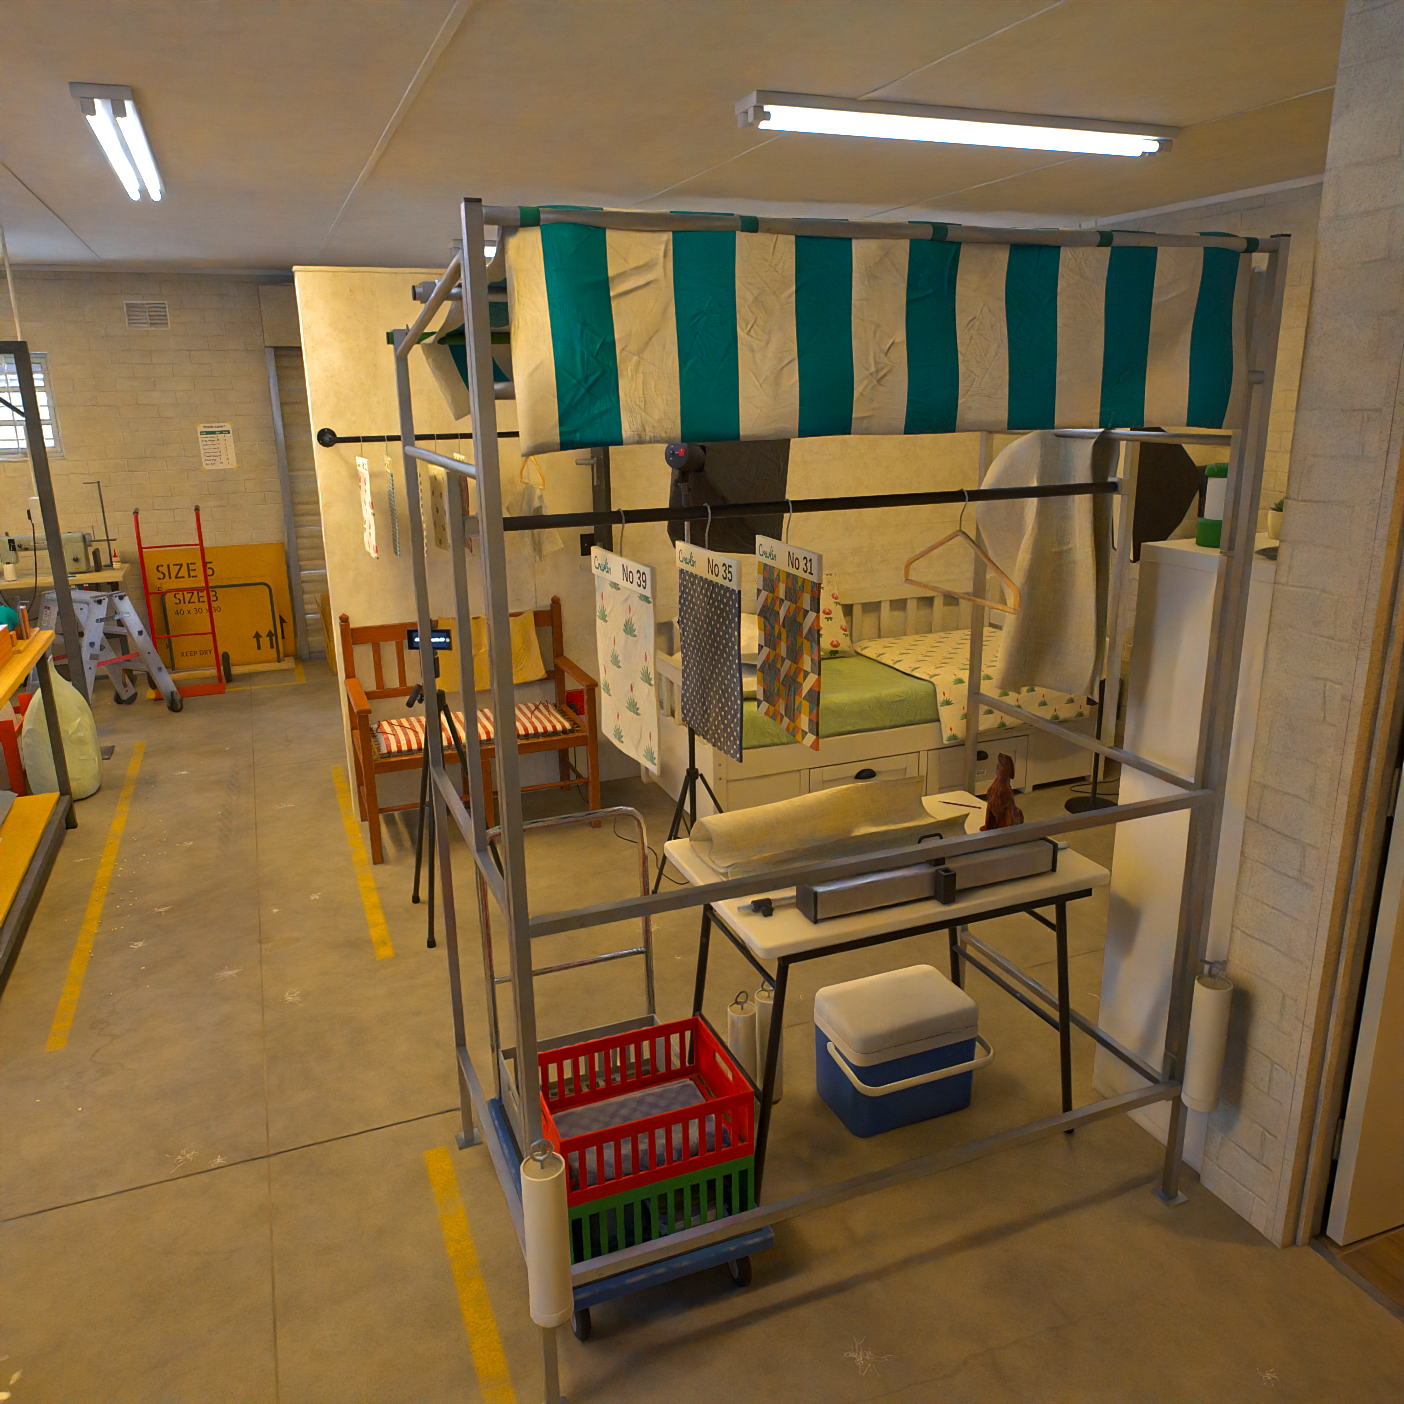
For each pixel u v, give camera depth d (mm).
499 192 4567
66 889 4297
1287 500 2193
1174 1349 2182
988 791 2745
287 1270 2415
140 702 6886
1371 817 2161
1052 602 2699
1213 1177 2591
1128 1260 2404
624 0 2318
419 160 3902
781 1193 2620
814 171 4229
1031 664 2734
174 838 4772
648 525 5098
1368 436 2019
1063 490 2366
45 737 5073
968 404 1847
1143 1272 2371
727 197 4784
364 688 4840
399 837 4742
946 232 1756
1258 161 4181
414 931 3917
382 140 3557
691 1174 2212
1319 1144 2363
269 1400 2105
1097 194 4870
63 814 4663
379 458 4630
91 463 7191
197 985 3584
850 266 1720
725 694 2097
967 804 2995
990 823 2776
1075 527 2625
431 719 2509
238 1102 2990
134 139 3211
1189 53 2768
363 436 4326
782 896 2476
